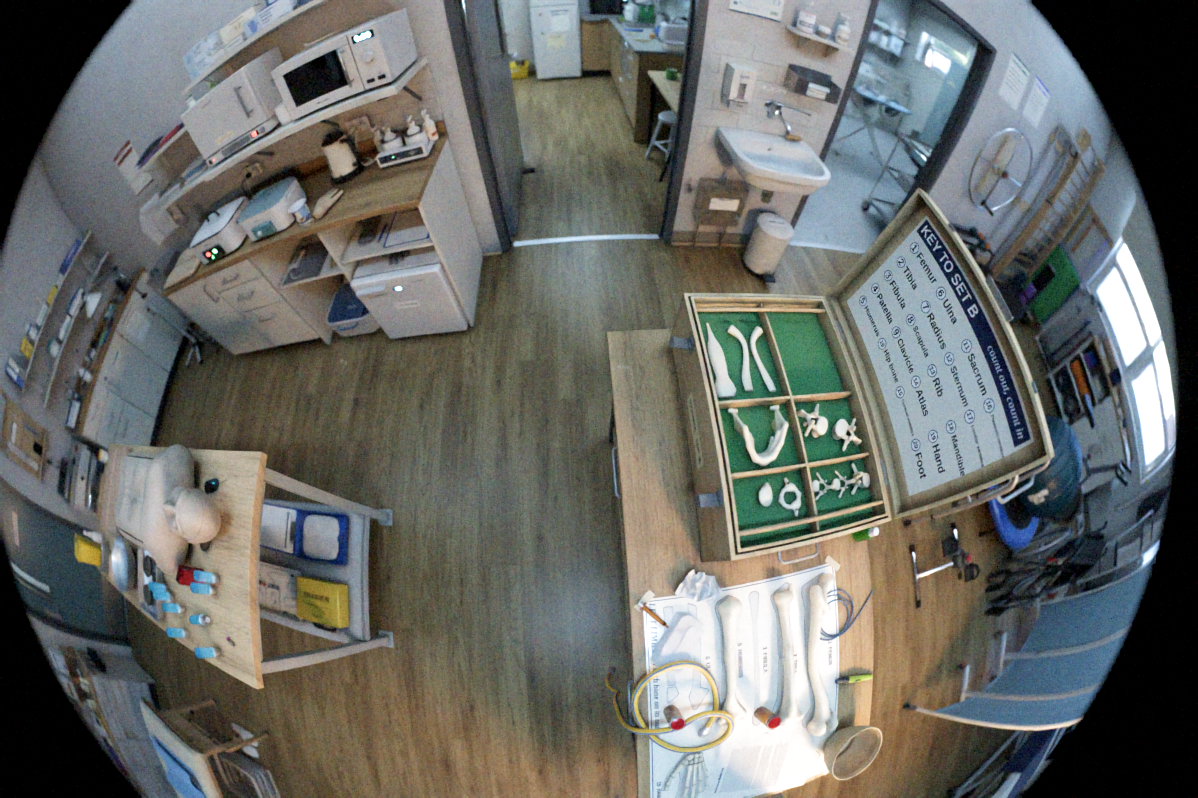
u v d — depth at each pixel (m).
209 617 0.592
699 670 0.662
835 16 0.785
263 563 1.276
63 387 0.811
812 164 1.436
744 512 0.676
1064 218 1.054
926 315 0.551
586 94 3.405
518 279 2.174
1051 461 0.865
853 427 0.699
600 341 1.974
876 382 0.709
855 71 1.021
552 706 1.246
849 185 2.706
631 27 2.705
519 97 3.442
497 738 1.168
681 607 0.745
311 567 1.293
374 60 0.795
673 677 0.674
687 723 0.576
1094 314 0.992
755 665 0.668
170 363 1.956
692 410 0.847
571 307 2.072
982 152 1.095
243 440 1.786
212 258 1.204
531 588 1.481
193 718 0.847
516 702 1.253
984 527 1.362
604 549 1.546
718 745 0.579
